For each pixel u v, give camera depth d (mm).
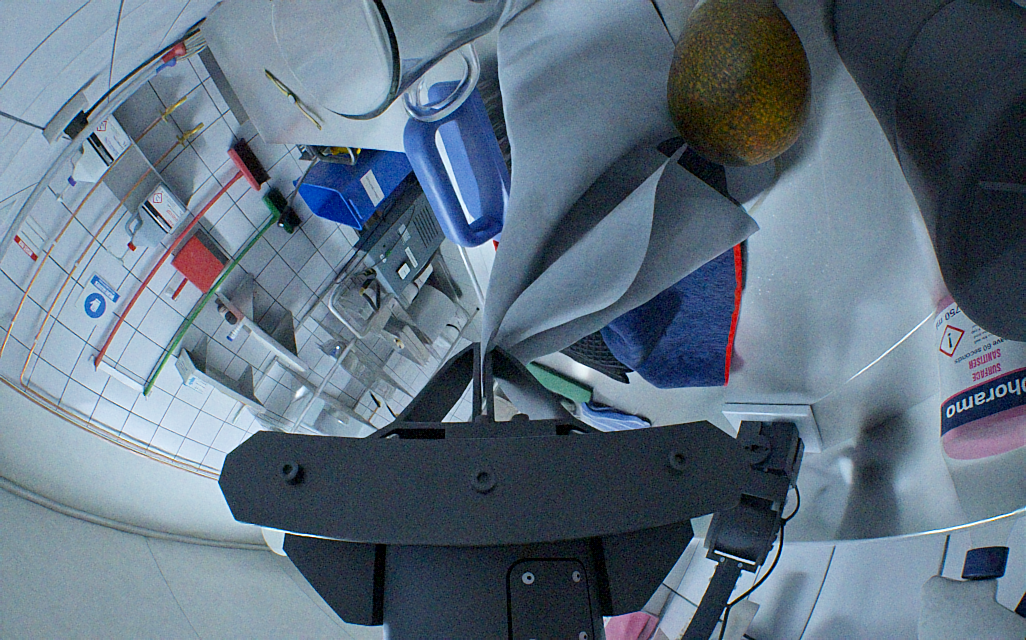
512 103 204
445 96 225
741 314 310
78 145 459
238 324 1352
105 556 686
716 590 311
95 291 805
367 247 1596
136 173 840
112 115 576
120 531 926
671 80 132
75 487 707
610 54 179
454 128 249
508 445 66
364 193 1472
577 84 189
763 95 102
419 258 1939
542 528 55
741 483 61
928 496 163
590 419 836
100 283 822
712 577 324
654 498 59
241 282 1553
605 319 154
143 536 1076
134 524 1054
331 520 52
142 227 886
